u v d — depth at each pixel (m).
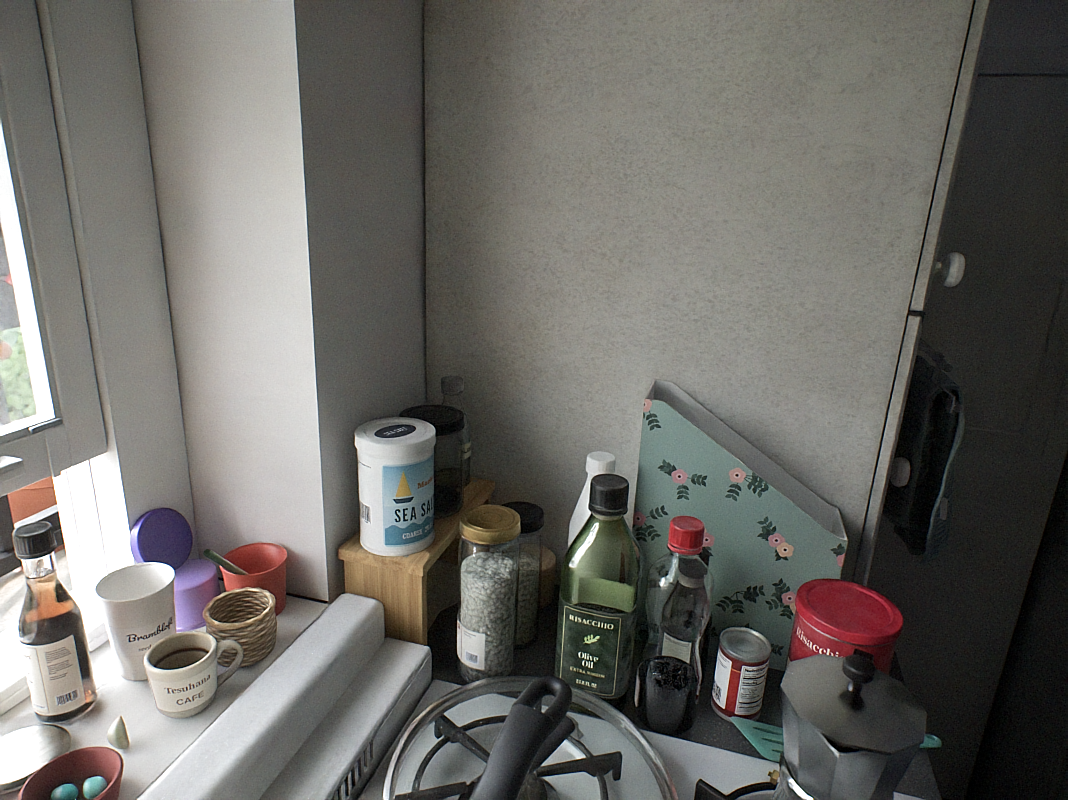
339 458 0.784
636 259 0.851
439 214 0.904
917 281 0.775
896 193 0.755
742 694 0.753
